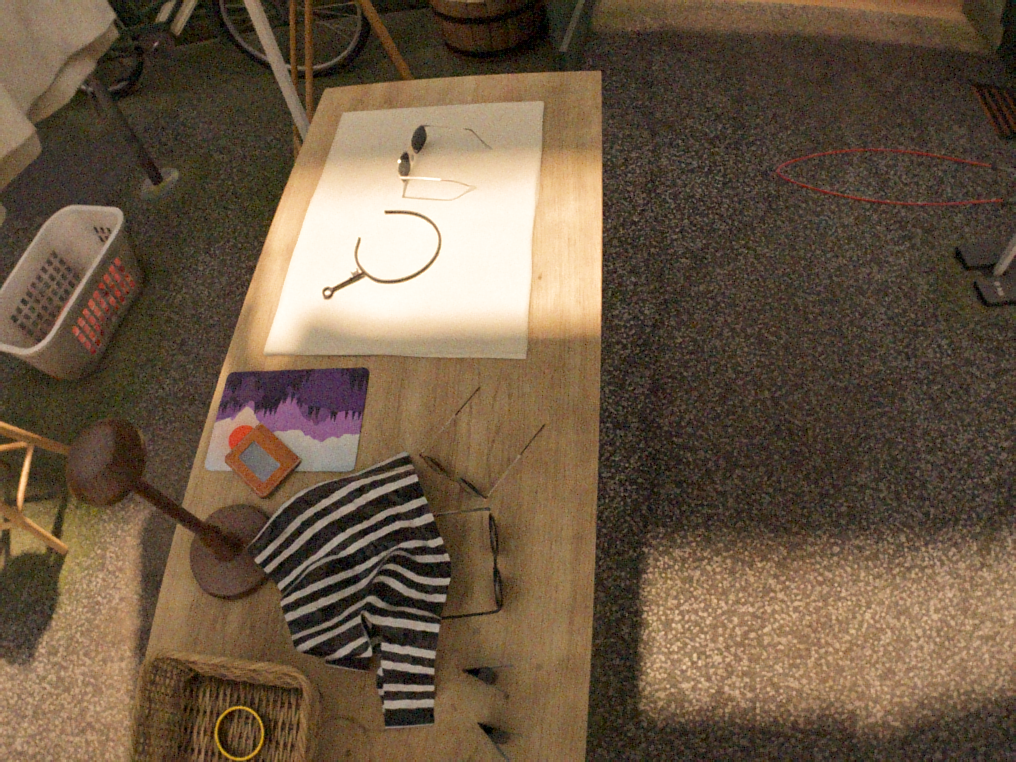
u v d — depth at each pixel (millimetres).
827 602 1455
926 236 1933
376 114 1357
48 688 1546
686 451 1690
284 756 765
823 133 2202
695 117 2301
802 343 1800
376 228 1187
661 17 2650
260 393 1043
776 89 2343
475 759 750
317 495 884
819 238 1973
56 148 2798
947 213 1970
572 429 952
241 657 841
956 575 1431
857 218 1996
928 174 2062
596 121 1267
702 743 1344
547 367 1006
